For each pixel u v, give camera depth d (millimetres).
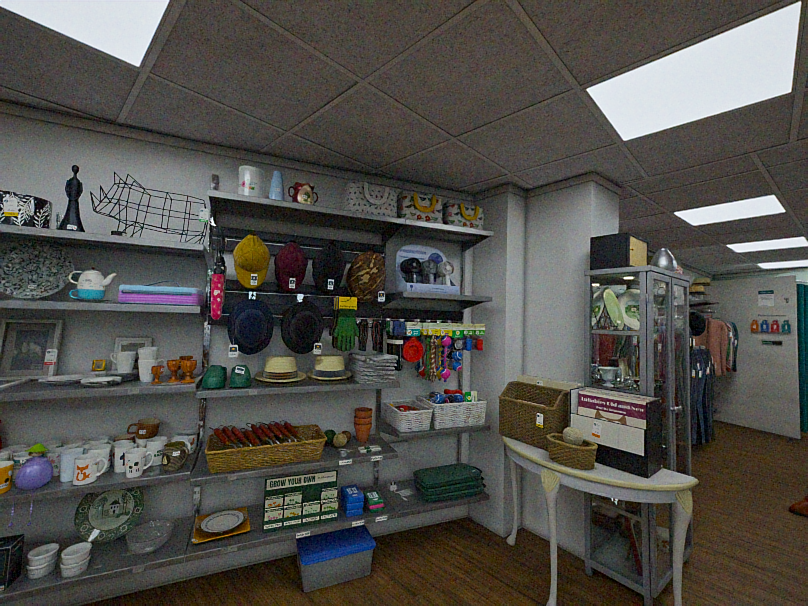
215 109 1699
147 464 1697
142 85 1543
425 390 2503
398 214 2223
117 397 1842
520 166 2206
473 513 2564
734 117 1663
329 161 2207
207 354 1986
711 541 2431
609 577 2041
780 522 2719
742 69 1355
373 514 1986
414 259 2204
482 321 2584
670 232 3655
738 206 2841
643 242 2128
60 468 1539
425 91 1511
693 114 1635
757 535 2532
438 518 2512
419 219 2205
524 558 2167
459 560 2127
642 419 1740
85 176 1821
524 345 2551
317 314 1965
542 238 2487
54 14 1202
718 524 2644
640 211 3016
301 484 1910
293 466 1810
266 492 1850
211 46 1307
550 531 1791
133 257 1884
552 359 2388
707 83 1431
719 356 4852
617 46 1251
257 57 1350
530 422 2190
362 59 1337
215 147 2035
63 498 1756
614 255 2029
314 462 1858
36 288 1630
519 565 2104
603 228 2349
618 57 1302
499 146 1961
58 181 1782
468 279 2665
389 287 2423
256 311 1812
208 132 1905
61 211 1782
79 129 1819
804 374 4660
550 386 2172
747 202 2749
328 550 1918
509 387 2285
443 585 1927
